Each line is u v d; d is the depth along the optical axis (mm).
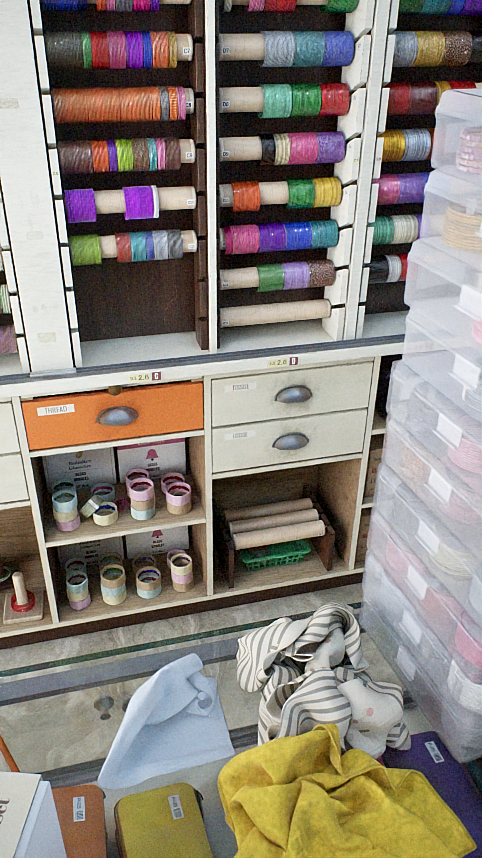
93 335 1780
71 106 1394
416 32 1507
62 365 1633
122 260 1586
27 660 2055
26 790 485
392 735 762
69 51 1352
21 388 1596
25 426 1720
